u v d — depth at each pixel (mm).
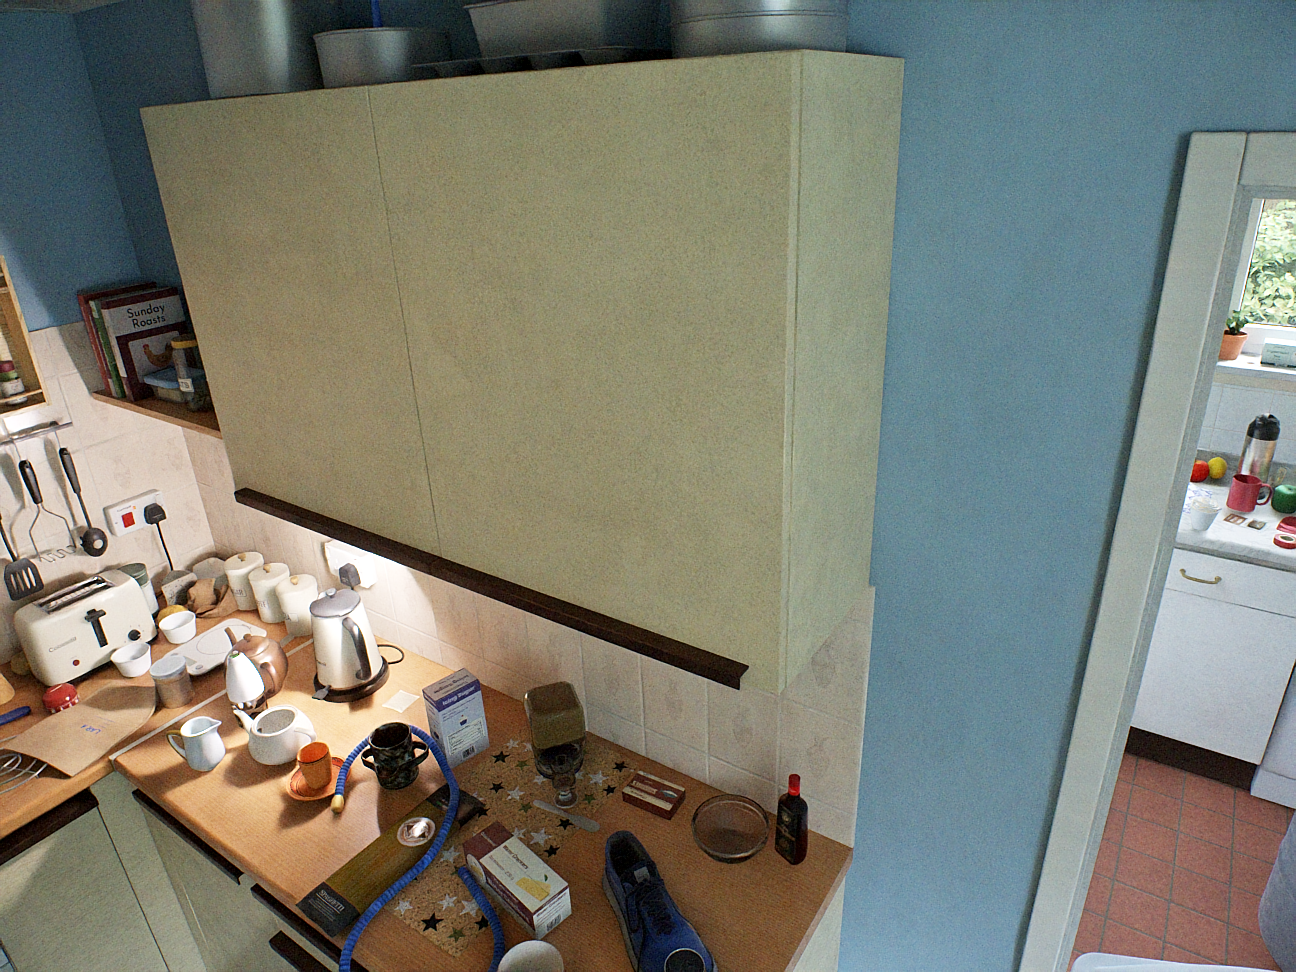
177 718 1869
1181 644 2619
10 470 2017
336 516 1469
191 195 1369
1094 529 1051
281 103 1161
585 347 1008
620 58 937
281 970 1696
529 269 1014
